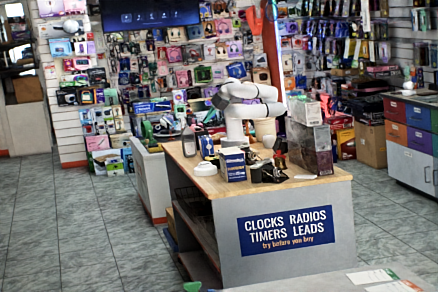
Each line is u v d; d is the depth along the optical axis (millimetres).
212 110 3770
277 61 8595
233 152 3240
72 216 5954
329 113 8001
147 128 5703
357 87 6730
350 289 1959
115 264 4739
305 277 2069
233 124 3751
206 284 3933
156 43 8790
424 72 6110
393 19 6469
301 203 3163
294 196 3149
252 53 8897
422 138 5337
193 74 8966
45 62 7546
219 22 8787
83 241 5277
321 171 3202
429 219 5066
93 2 10049
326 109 8522
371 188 5977
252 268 3186
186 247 4470
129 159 7290
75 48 7435
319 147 3174
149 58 8814
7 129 8648
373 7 6477
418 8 6011
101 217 5849
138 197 6362
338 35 7151
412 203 5469
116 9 7313
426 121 5232
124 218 5763
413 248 4541
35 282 4548
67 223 5768
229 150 3290
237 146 3583
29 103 8635
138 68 8687
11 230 5716
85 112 7426
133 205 6119
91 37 7546
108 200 6353
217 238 3121
